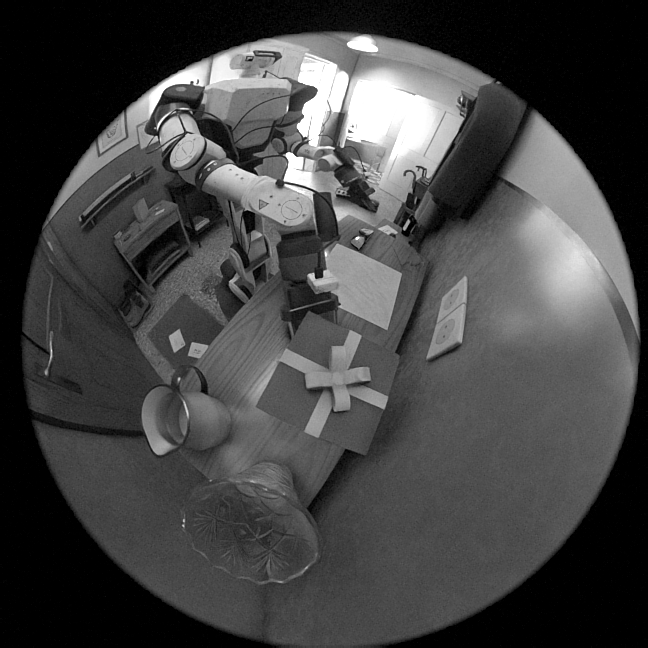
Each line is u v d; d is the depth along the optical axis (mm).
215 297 1366
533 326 112
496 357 153
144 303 1110
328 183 2485
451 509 92
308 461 344
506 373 129
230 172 219
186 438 182
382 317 508
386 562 89
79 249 392
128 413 368
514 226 178
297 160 2434
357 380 272
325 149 506
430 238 1093
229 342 407
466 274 322
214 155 200
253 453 329
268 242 823
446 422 179
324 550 169
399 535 111
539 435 63
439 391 231
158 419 212
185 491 321
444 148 1468
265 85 141
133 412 422
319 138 1979
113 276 903
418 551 79
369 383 303
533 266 126
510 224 191
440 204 441
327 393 285
